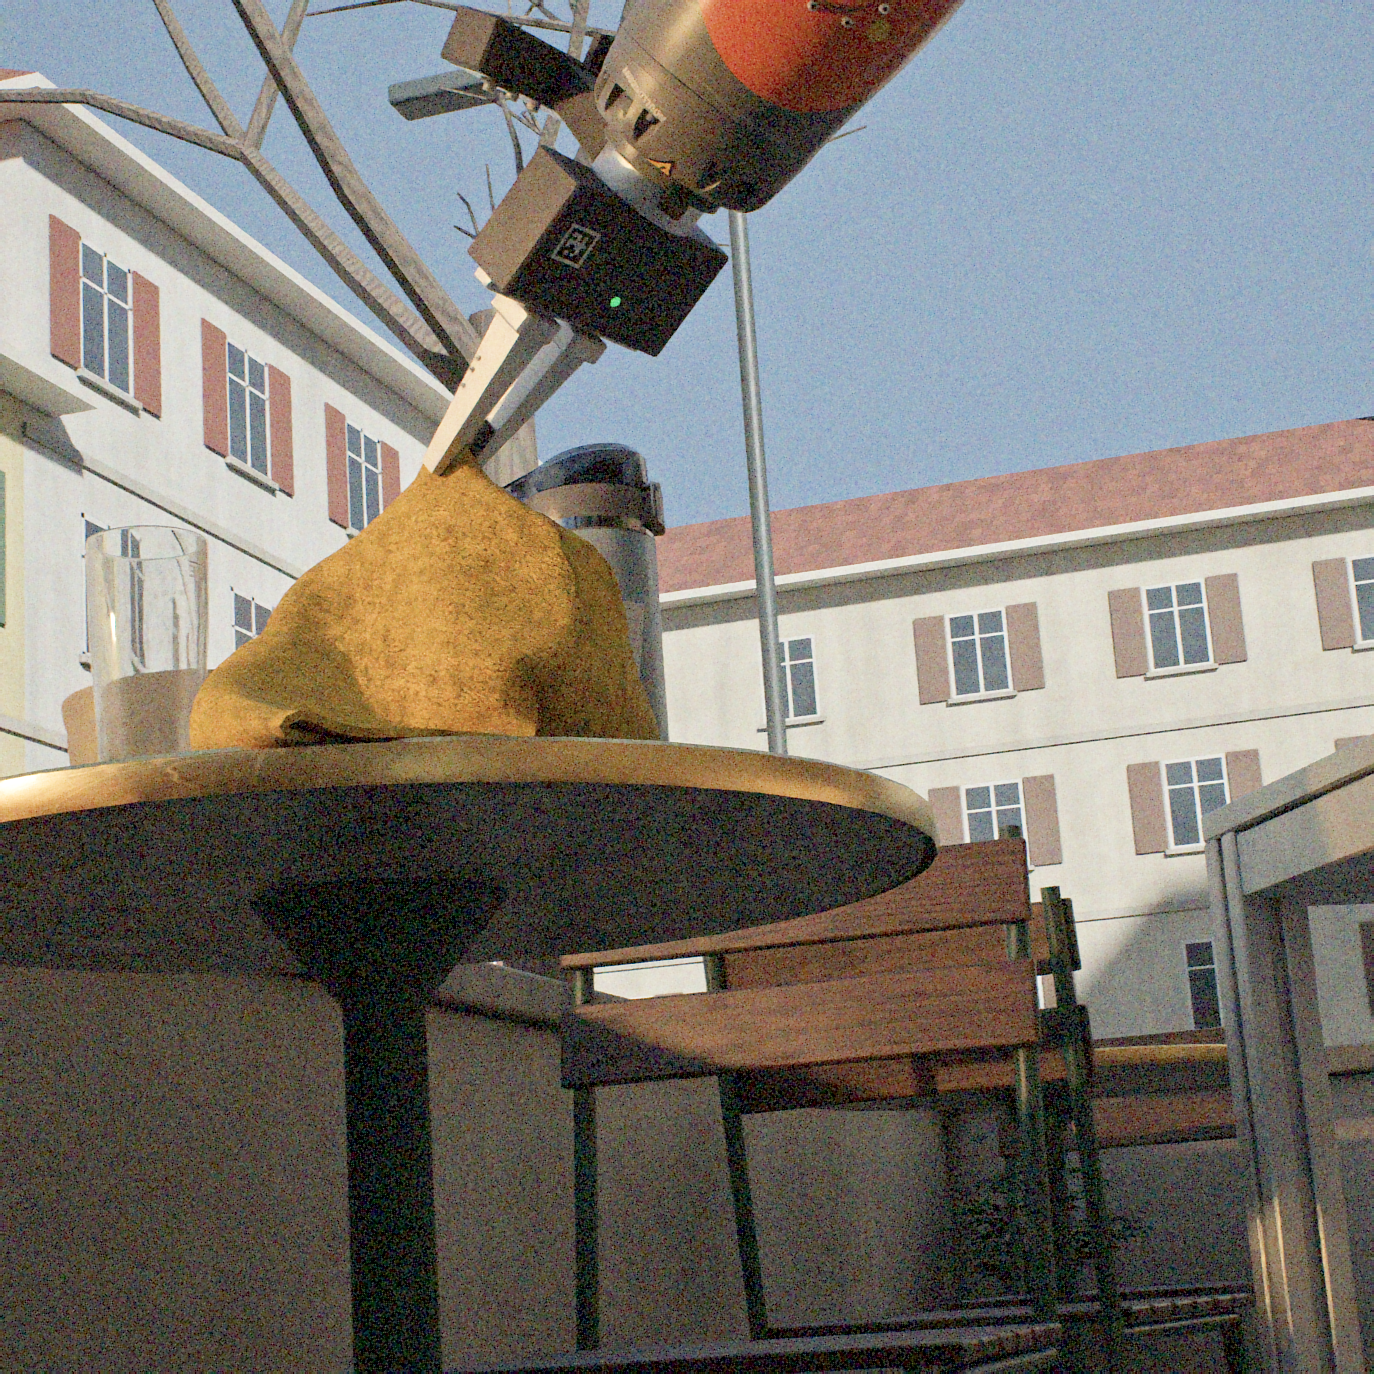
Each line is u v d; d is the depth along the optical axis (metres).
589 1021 2.089
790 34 1.070
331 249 7.654
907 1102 3.250
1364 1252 4.294
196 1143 1.979
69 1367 1.768
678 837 1.233
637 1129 2.971
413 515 1.193
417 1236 1.302
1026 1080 1.967
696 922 1.523
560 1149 2.725
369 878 1.290
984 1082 2.407
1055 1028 2.375
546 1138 2.690
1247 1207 1.370
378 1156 1.306
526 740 1.089
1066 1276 3.099
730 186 1.112
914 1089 2.442
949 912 2.021
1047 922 2.368
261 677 1.141
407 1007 1.330
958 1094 3.166
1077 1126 2.344
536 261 1.119
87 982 1.858
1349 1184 4.323
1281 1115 1.349
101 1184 1.840
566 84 1.177
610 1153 2.873
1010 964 1.991
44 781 1.088
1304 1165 1.352
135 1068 1.907
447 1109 2.452
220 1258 1.991
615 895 1.399
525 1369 1.651
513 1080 2.624
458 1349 2.401
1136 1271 4.404
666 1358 1.627
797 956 2.510
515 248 1.120
